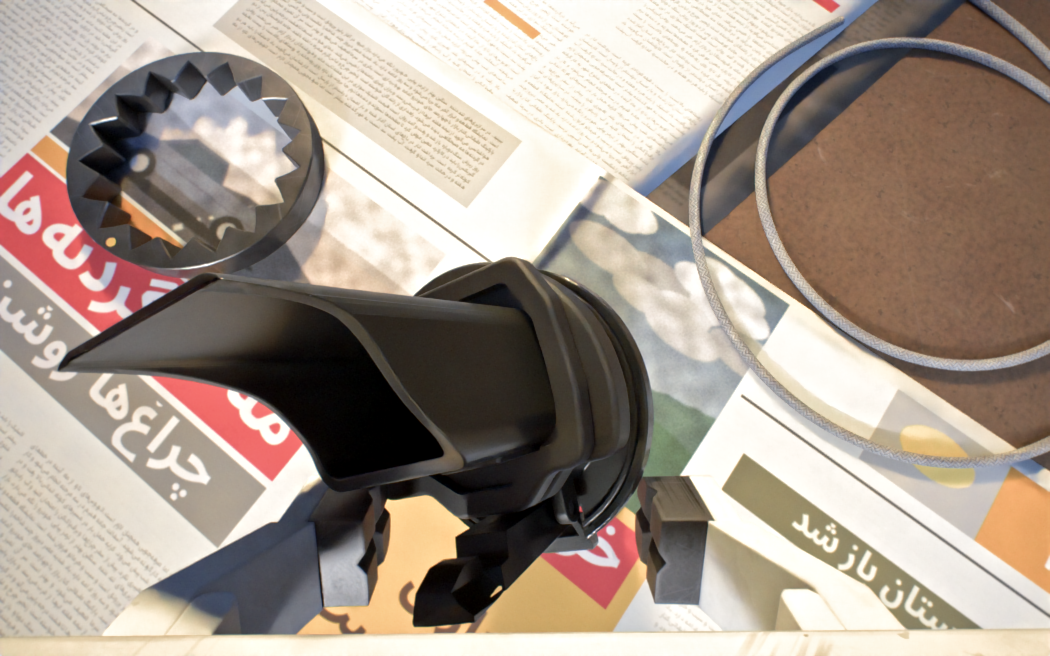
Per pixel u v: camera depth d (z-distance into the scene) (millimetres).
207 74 191
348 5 213
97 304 183
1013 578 170
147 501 168
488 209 194
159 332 62
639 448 101
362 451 101
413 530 168
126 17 210
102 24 209
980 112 210
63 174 194
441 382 69
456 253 190
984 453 179
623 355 104
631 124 204
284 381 92
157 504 168
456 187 196
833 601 71
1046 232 199
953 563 170
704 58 212
